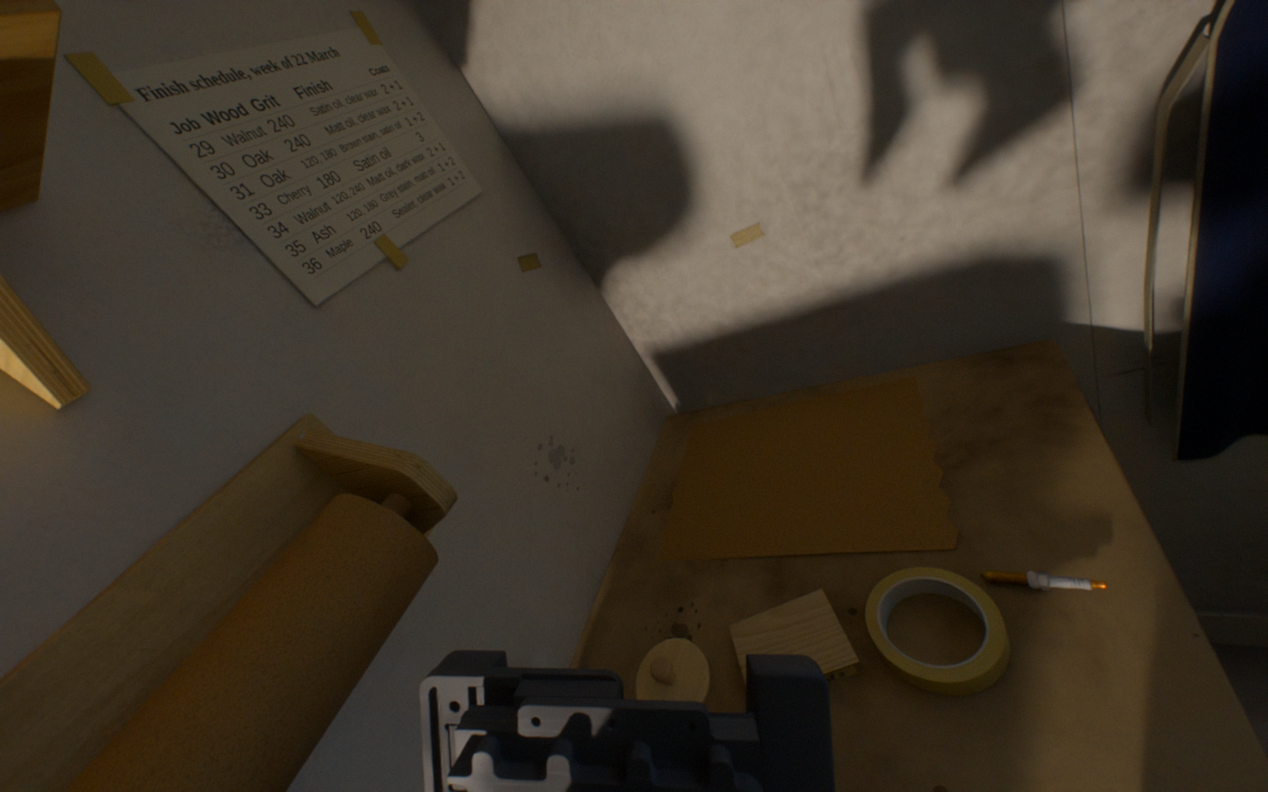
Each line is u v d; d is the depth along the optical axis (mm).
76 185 335
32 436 297
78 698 278
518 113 668
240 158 418
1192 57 389
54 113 333
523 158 709
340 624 293
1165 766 297
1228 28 368
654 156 640
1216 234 457
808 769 132
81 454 311
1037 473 467
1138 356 591
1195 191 432
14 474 288
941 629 413
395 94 561
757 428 735
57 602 291
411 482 354
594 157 670
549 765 118
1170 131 455
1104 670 342
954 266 598
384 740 418
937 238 584
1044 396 523
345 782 389
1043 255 557
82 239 332
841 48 501
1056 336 609
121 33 371
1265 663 785
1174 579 358
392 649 439
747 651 471
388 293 506
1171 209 491
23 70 219
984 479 490
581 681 135
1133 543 387
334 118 495
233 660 263
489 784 120
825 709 131
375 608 311
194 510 344
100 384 324
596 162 674
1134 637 346
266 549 362
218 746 242
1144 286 515
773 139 577
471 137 650
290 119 459
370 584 311
